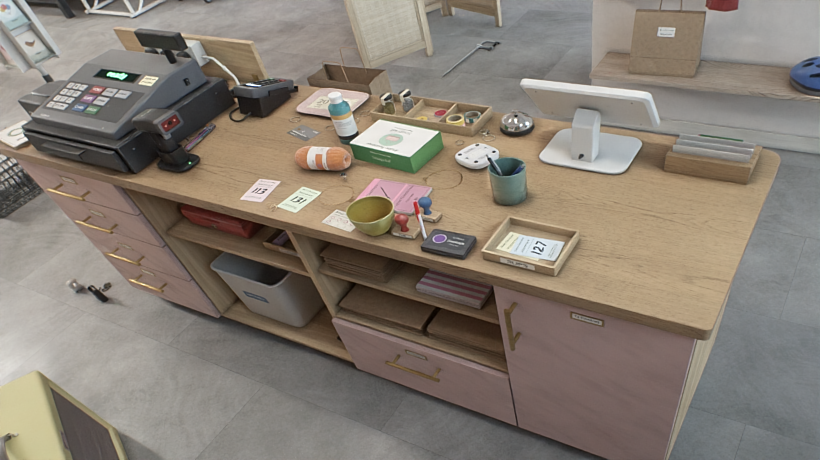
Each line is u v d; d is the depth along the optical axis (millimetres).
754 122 2755
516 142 1609
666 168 1429
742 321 2147
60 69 4641
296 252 1843
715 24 2506
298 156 1611
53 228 3149
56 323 2635
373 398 2134
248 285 2140
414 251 1364
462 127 1642
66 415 1878
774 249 2363
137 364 2402
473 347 1699
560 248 1297
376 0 3523
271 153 1740
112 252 2268
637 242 1287
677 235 1285
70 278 2840
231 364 2334
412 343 1793
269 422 2124
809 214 2469
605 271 1242
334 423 2084
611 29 2722
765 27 2429
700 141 1411
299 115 1873
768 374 1986
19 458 1640
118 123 1713
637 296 1184
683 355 1222
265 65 4183
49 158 1901
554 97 1412
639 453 1645
